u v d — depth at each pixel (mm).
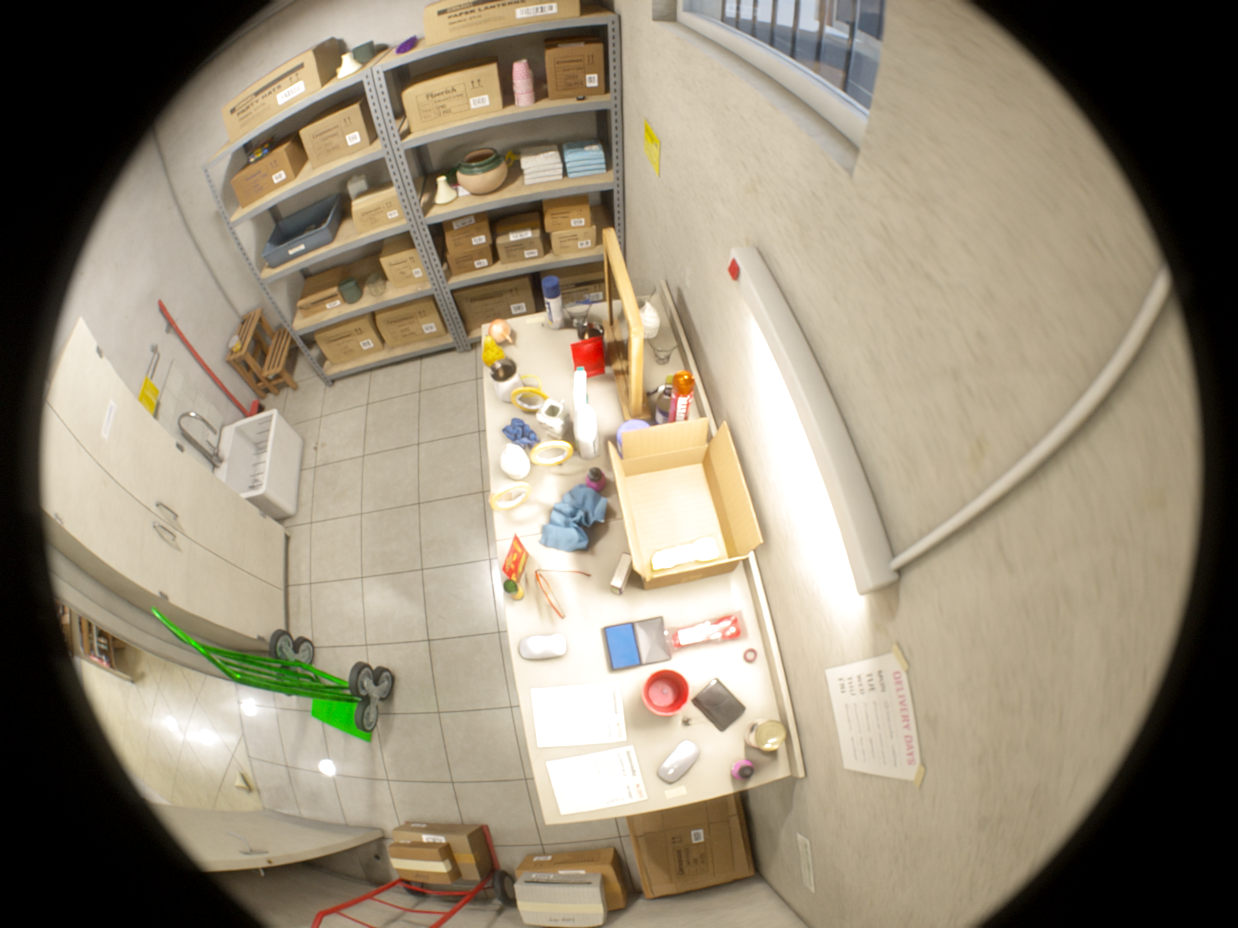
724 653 1145
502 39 1445
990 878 207
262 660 1468
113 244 790
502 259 2244
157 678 1717
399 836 1404
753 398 1017
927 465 475
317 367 2463
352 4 887
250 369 2449
